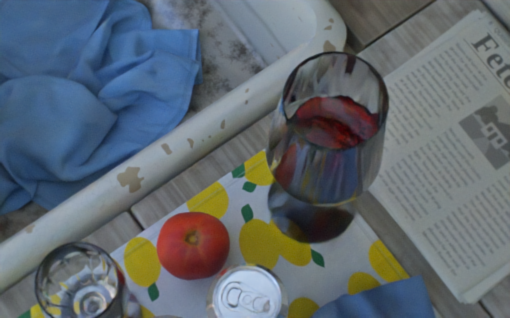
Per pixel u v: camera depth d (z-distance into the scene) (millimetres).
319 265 923
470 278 914
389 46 1000
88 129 1131
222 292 789
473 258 921
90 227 934
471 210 936
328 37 975
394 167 950
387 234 935
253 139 966
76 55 1198
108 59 1201
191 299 911
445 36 998
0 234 1129
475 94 976
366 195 947
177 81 1165
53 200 1142
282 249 928
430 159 953
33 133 1118
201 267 871
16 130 1127
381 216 940
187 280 917
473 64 987
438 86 979
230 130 960
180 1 1231
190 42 1199
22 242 903
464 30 1000
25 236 905
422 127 964
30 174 1139
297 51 974
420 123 965
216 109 949
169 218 890
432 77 982
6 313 906
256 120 985
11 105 1125
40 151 1108
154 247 927
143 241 929
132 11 1207
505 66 987
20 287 915
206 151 966
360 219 938
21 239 904
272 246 928
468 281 913
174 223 879
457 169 950
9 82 1135
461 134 962
